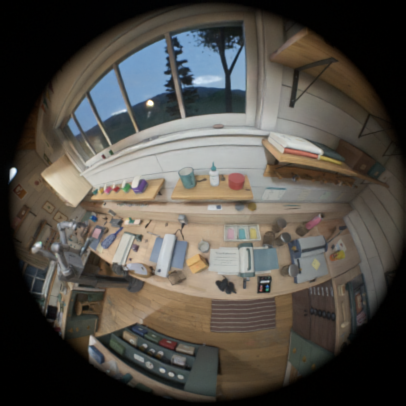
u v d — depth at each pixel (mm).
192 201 797
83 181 617
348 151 187
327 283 406
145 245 776
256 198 696
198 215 770
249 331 643
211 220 817
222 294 503
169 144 423
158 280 581
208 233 813
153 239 813
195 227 862
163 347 428
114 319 641
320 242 478
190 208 766
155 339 498
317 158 232
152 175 604
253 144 389
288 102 216
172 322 801
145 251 738
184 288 545
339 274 329
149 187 569
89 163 549
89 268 997
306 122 249
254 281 529
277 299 871
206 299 1040
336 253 402
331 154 192
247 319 773
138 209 821
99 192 615
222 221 815
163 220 930
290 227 733
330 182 427
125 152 424
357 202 427
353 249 377
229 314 861
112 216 1041
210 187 499
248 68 173
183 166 540
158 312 889
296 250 472
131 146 445
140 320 752
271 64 118
